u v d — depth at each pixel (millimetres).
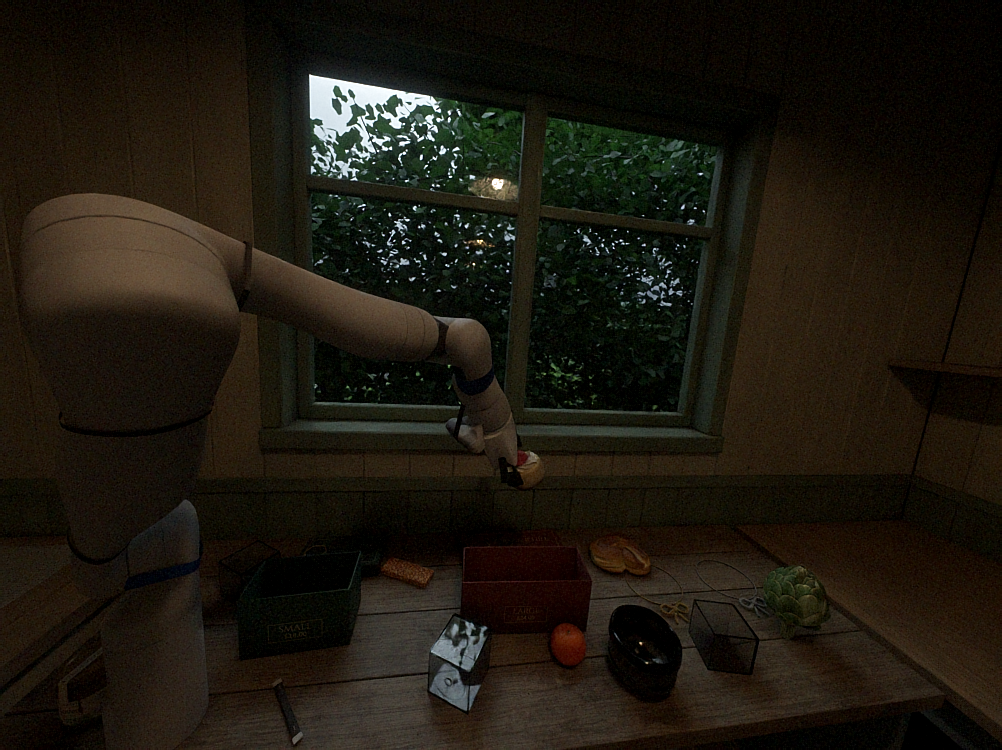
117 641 400
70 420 211
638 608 631
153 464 268
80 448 232
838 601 788
